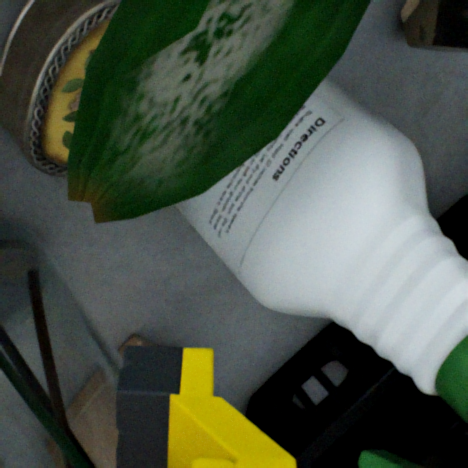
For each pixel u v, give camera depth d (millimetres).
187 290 466
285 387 567
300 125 347
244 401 559
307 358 551
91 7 302
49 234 394
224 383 535
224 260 371
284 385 565
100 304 438
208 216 372
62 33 302
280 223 343
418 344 310
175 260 448
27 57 313
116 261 426
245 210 356
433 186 530
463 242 536
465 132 516
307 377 574
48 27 308
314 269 337
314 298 340
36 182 373
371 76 445
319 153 338
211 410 131
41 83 307
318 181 335
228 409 132
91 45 309
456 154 524
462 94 493
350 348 581
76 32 302
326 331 555
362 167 330
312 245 336
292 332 541
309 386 590
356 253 329
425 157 509
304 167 340
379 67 444
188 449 133
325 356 570
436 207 545
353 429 620
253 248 351
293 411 590
